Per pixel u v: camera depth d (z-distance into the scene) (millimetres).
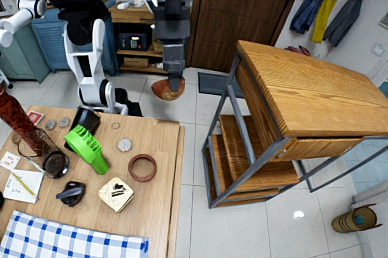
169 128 644
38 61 1606
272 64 599
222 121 1070
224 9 1567
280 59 644
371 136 506
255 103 640
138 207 460
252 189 841
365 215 1042
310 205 1261
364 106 566
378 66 1087
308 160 1555
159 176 527
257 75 552
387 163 1697
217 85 2041
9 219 350
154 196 487
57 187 447
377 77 1144
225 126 1049
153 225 436
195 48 1972
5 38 416
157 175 528
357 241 1055
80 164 507
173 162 563
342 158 1633
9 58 1368
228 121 1077
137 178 484
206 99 1871
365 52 1225
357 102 571
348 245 1037
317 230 1125
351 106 537
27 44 1370
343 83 651
